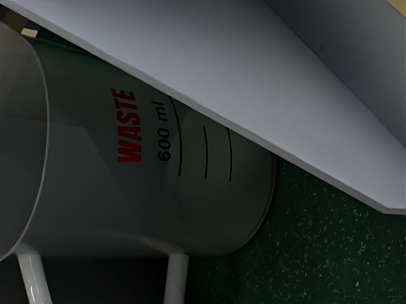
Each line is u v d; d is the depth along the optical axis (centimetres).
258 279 37.6
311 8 36.1
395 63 32.1
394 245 31.8
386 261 32.0
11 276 36.1
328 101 30.9
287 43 34.6
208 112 24.3
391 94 32.1
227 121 24.4
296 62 32.9
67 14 24.7
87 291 38.2
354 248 33.4
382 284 32.0
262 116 26.0
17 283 36.0
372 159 28.1
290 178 36.8
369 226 32.9
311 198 35.7
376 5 33.2
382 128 31.7
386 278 31.9
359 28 33.8
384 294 31.8
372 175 26.8
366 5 33.6
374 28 33.1
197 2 32.8
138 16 27.8
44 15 23.7
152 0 30.0
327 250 34.6
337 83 33.6
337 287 33.8
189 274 41.6
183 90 24.4
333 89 32.5
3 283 35.4
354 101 32.7
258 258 37.8
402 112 31.5
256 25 34.4
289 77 30.8
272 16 37.1
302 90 30.3
